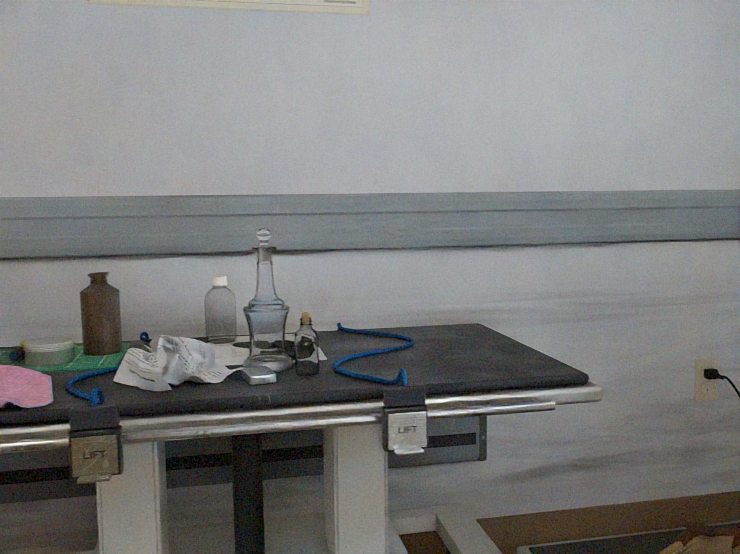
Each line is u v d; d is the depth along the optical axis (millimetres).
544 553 1698
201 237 1556
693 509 1908
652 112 1770
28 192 1496
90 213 1504
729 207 1819
